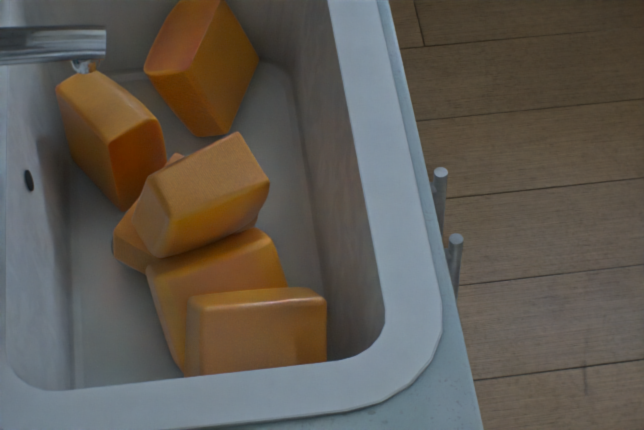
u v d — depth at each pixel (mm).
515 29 2430
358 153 1165
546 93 2340
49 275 1216
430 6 2467
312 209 1312
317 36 1312
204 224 1150
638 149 2265
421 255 1102
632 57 2387
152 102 1402
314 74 1322
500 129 2295
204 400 1028
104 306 1258
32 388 1037
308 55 1348
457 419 1019
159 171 1137
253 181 1151
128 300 1261
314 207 1312
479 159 2258
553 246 2153
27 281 1150
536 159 2256
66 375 1197
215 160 1150
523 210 2195
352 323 1171
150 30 1396
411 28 2436
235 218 1168
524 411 1983
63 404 1028
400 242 1110
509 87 2349
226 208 1148
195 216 1137
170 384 1037
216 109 1335
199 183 1140
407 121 1190
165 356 1225
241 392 1032
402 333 1060
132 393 1033
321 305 1132
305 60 1361
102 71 1420
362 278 1141
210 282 1164
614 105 2322
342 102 1214
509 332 2062
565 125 2298
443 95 2341
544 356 2036
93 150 1281
